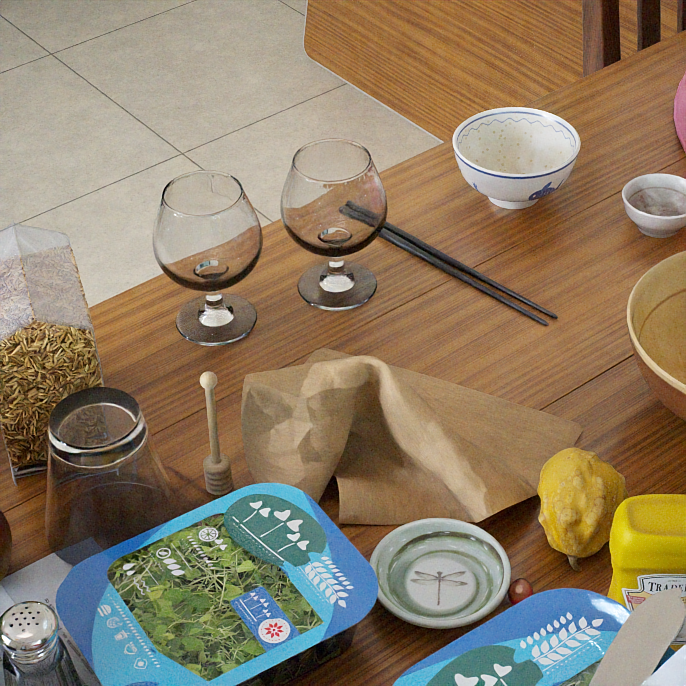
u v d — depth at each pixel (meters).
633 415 1.166
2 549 1.029
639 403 1.176
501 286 1.287
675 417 1.163
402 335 1.249
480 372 1.210
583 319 1.257
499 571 1.026
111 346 1.250
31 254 1.106
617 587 0.907
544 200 1.390
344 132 2.888
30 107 2.996
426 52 2.806
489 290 1.283
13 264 1.130
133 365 1.230
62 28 3.242
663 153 1.444
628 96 1.525
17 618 0.926
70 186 2.777
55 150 2.872
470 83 2.734
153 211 2.707
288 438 1.073
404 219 1.375
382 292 1.293
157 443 1.159
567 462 1.038
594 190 1.400
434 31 2.773
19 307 1.089
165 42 3.181
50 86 3.056
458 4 2.702
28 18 3.282
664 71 1.561
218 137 2.889
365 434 1.135
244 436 1.082
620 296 1.279
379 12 2.881
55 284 1.088
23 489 1.126
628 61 1.579
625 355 1.220
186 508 1.105
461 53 2.731
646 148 1.452
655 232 1.330
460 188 1.410
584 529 1.026
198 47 3.160
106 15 3.281
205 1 3.316
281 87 3.024
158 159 2.837
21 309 1.086
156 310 1.284
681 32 1.622
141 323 1.272
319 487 1.088
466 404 1.178
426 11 2.775
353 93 2.998
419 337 1.246
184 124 2.929
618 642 0.739
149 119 2.947
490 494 1.054
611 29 1.691
